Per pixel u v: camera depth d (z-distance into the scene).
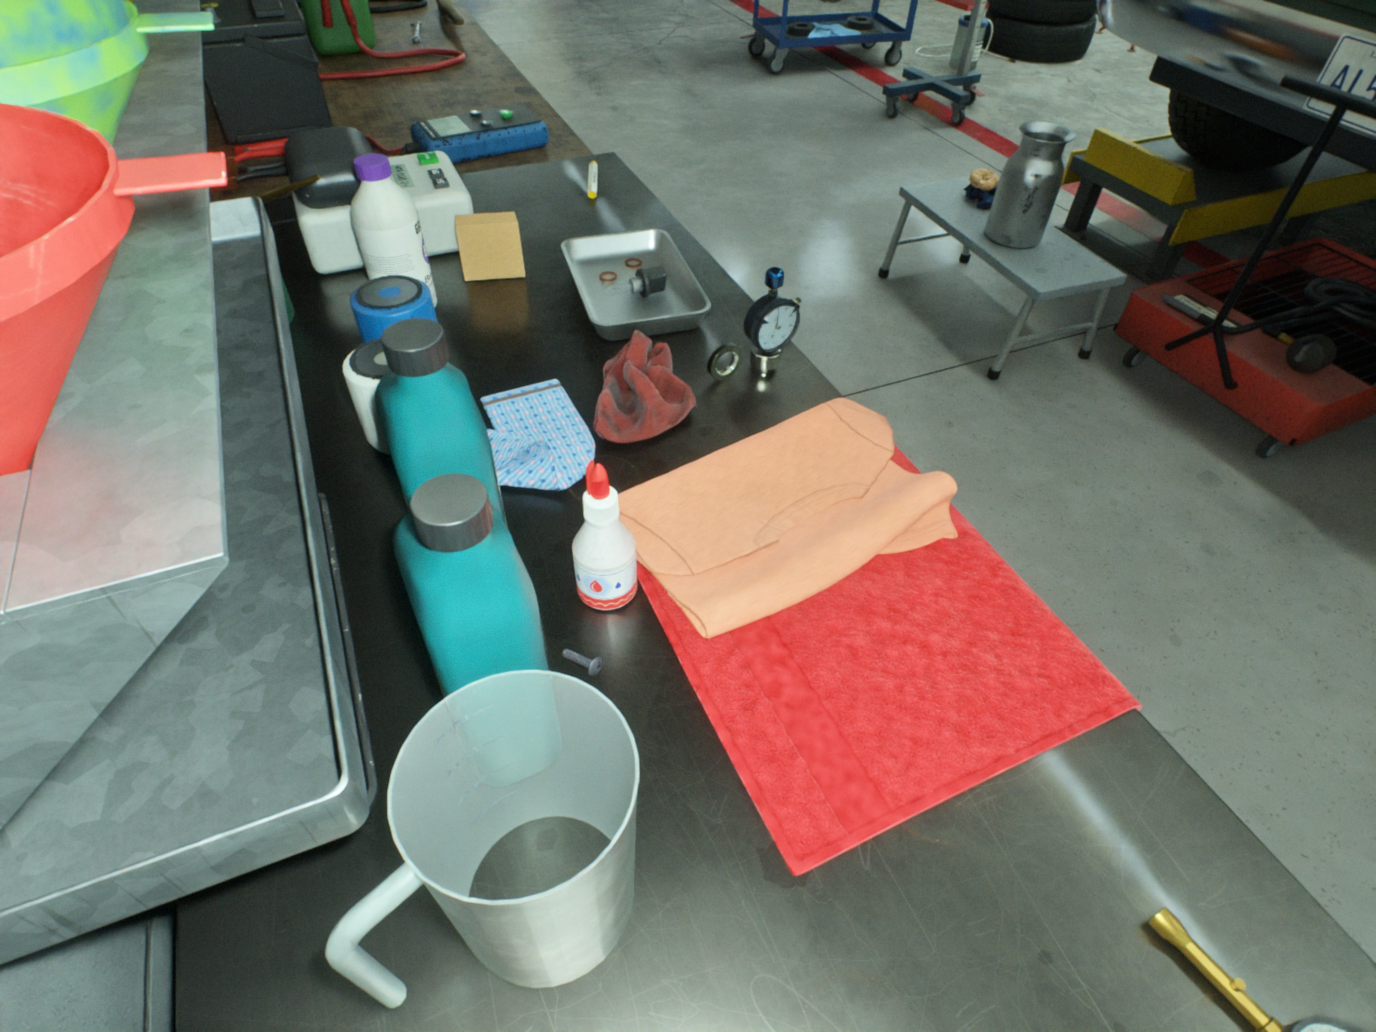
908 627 0.602
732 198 3.218
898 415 2.245
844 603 0.617
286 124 1.342
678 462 0.735
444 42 1.756
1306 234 2.960
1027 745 0.535
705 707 0.550
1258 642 1.715
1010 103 4.074
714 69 4.362
